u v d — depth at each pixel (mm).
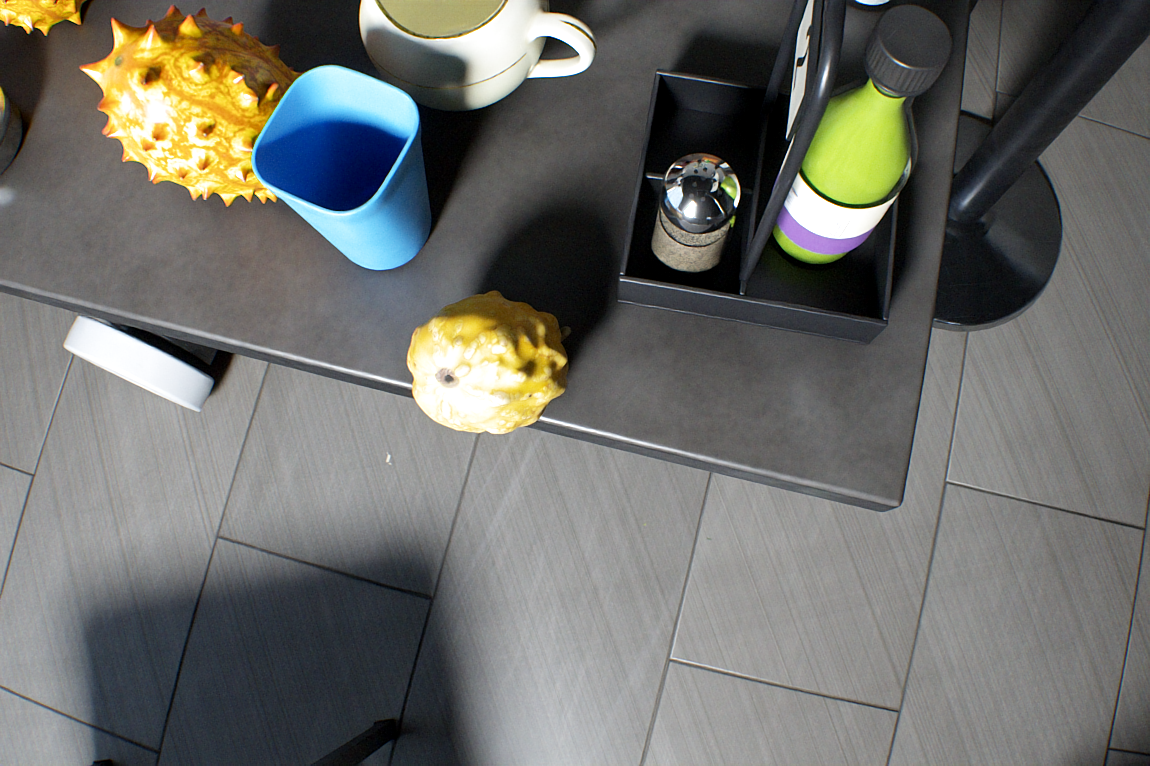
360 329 458
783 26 494
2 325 1250
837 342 452
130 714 1122
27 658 1138
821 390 447
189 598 1157
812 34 301
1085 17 788
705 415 445
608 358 452
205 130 374
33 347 1241
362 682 1131
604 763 1105
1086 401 1199
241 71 380
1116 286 1236
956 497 1172
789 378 449
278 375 1225
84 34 504
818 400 446
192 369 1089
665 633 1141
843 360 450
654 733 1112
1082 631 1128
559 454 1194
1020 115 951
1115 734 1095
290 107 383
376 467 1194
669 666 1131
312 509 1183
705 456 441
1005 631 1131
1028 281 1210
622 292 442
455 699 1126
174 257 469
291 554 1170
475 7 482
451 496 1185
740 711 1116
